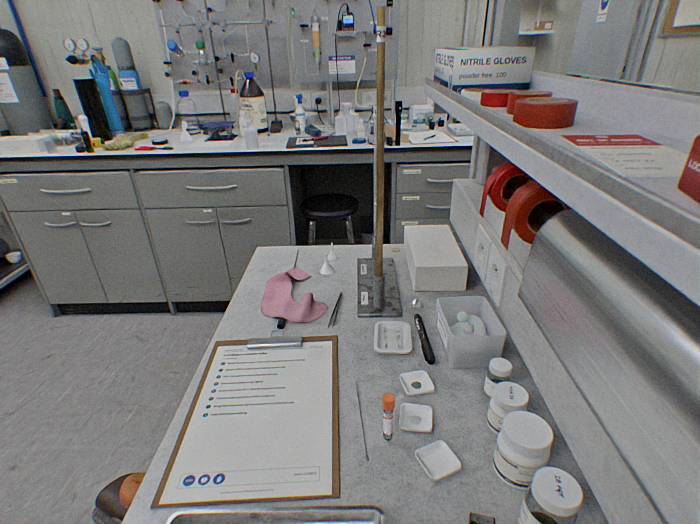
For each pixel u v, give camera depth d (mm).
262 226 2162
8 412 1837
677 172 288
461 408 624
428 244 978
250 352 745
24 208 2135
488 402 632
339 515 476
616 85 510
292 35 2301
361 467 542
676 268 199
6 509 1449
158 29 2420
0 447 1676
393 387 665
